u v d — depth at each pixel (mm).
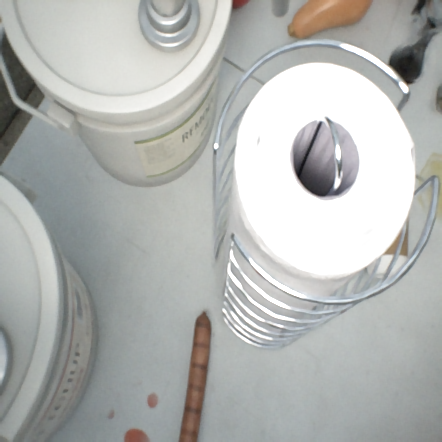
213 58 412
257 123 285
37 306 350
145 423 509
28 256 360
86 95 393
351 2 600
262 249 281
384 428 516
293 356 532
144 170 525
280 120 284
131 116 398
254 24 648
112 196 577
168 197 578
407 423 518
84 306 467
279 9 320
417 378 530
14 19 409
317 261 264
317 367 529
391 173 277
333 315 338
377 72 633
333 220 267
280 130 281
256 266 261
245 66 631
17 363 340
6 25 407
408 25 652
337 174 256
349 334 540
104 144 473
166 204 576
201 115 492
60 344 371
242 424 512
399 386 527
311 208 268
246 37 643
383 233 268
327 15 612
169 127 452
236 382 523
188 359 528
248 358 530
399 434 515
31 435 364
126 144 462
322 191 351
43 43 409
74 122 423
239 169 277
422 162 600
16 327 346
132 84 402
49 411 400
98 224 567
